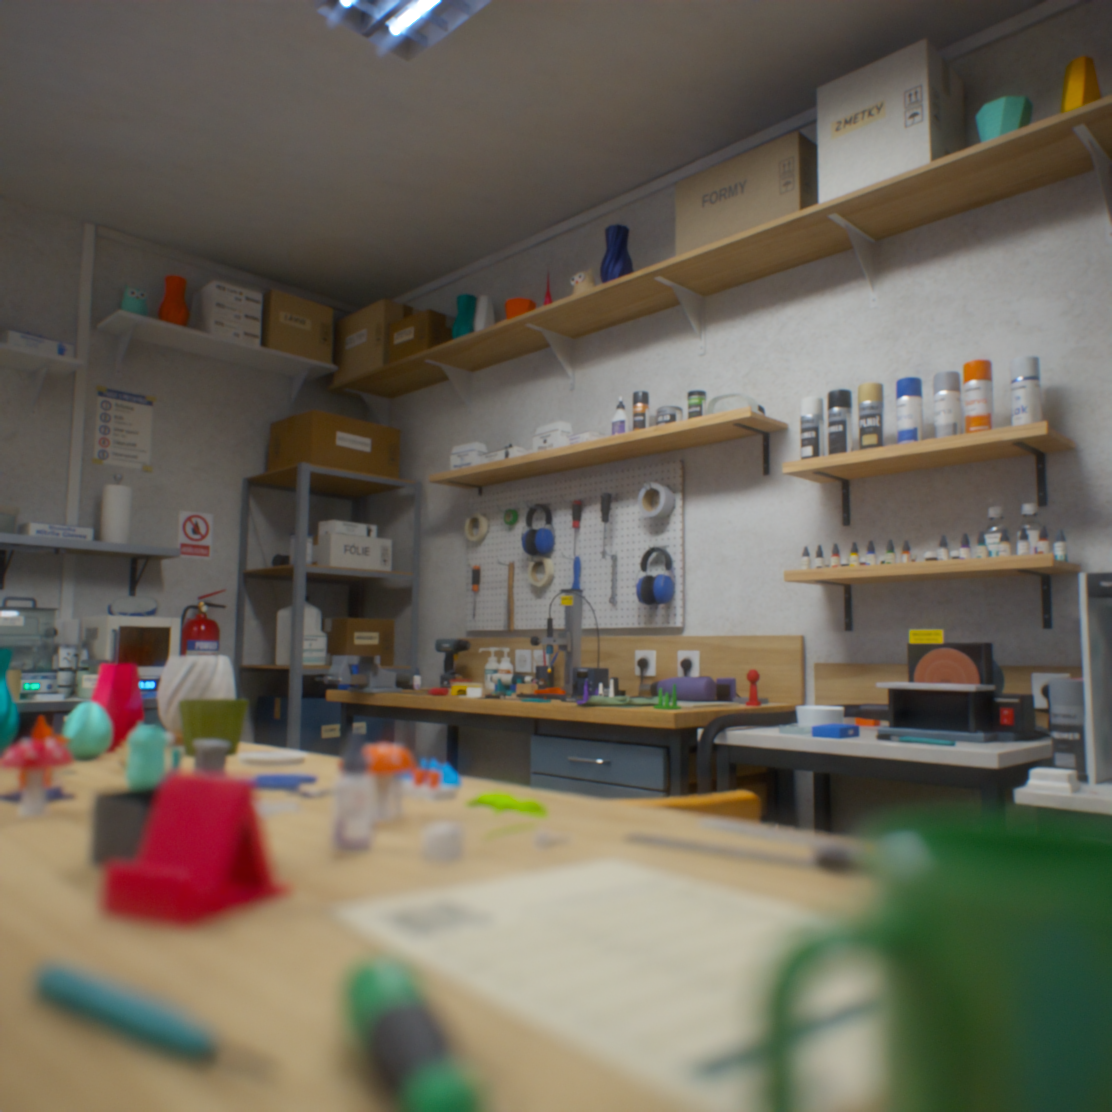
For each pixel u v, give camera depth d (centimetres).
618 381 329.7
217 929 46.2
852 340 265.8
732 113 283.2
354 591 432.5
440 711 296.7
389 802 77.2
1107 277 219.8
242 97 277.2
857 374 263.9
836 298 270.5
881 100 235.3
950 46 249.7
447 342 357.0
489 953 42.7
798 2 234.8
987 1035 18.2
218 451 391.2
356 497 436.2
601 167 315.3
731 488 291.7
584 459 324.5
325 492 424.5
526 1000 37.0
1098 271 221.3
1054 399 226.1
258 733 385.3
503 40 250.4
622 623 316.4
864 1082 30.1
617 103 278.6
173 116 287.4
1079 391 222.2
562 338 344.0
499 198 337.5
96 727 115.0
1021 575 227.3
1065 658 219.9
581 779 273.1
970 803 232.8
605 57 257.1
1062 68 230.7
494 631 366.9
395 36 246.5
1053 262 228.7
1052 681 179.8
